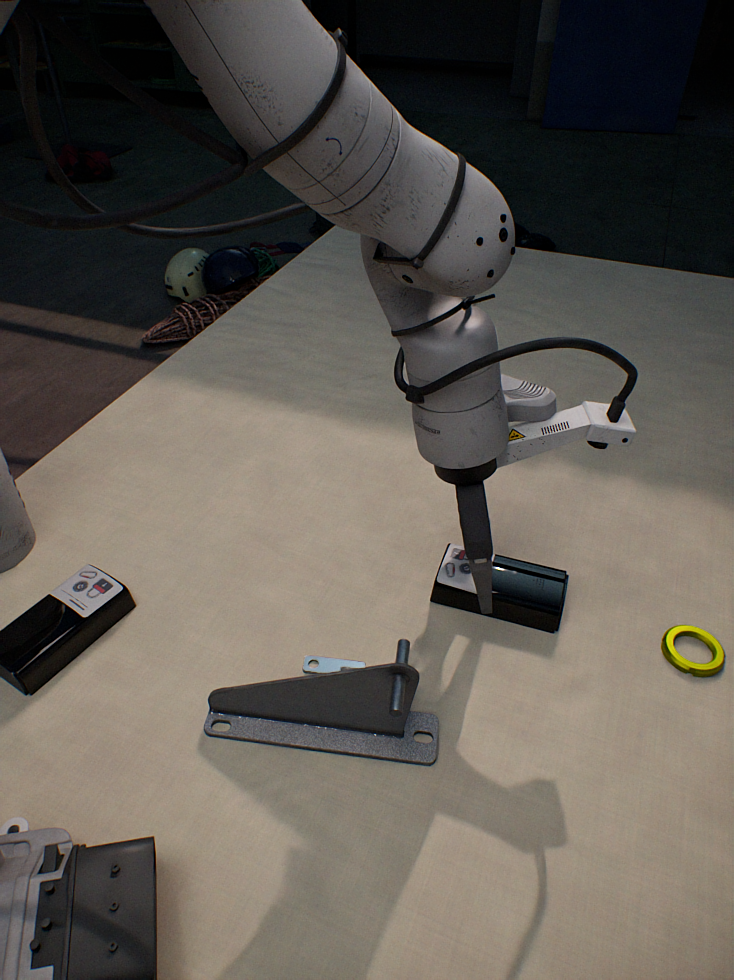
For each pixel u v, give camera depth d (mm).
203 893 475
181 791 530
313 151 344
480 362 463
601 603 674
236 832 507
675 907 469
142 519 765
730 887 479
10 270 3338
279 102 324
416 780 537
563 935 456
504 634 645
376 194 377
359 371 1010
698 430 897
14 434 2301
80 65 6091
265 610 667
